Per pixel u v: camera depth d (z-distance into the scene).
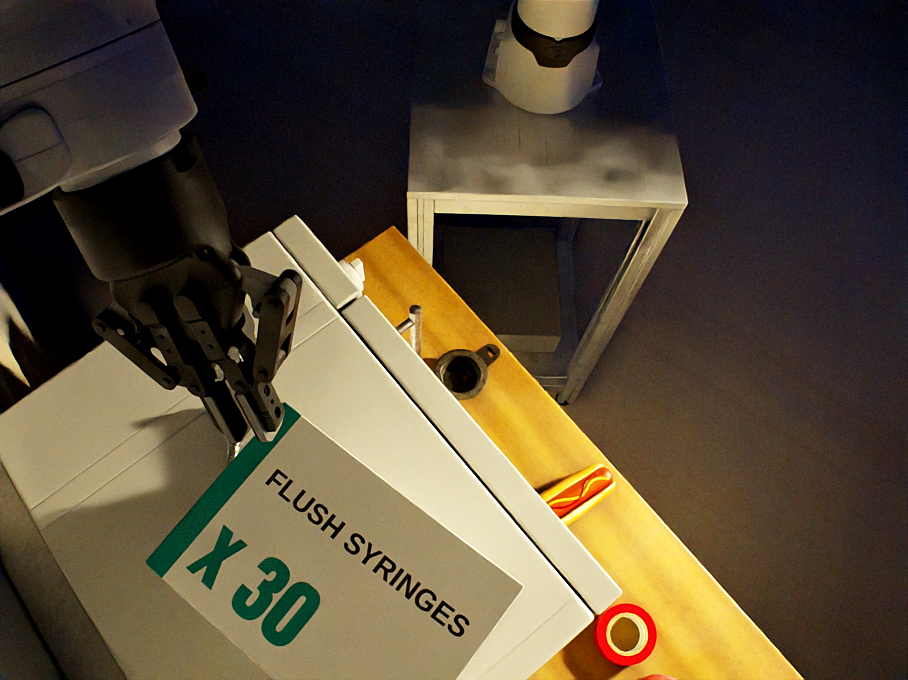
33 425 0.615
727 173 2.168
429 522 0.465
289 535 0.459
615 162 1.055
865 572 1.713
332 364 0.644
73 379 0.633
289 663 0.429
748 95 2.296
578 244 2.055
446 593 0.448
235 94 2.247
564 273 1.848
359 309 0.668
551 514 0.600
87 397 0.627
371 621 0.440
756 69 2.344
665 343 1.944
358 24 2.373
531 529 0.594
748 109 2.272
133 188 0.311
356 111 2.224
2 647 0.516
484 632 0.439
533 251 1.754
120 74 0.287
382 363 0.653
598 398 1.880
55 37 0.269
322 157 2.154
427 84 1.104
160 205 0.320
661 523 0.864
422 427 0.624
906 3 2.512
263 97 2.242
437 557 0.456
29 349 1.315
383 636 0.437
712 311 1.984
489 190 1.030
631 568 0.843
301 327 0.657
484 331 0.956
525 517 0.598
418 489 0.604
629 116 1.090
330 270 0.682
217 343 0.371
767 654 0.805
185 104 0.320
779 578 1.707
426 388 0.640
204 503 0.465
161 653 0.547
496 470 0.613
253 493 0.469
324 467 0.477
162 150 0.322
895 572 1.714
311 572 0.450
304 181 2.119
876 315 1.993
